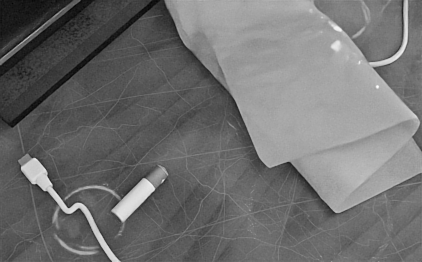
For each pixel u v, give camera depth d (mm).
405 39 469
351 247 391
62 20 448
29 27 429
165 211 404
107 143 429
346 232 396
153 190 405
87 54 458
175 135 432
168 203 407
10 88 437
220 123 437
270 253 389
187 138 431
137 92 450
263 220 400
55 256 389
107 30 466
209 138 431
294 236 395
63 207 400
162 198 408
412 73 457
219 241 394
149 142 429
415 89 450
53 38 458
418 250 390
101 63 463
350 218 401
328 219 401
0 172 418
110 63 463
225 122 437
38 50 453
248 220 400
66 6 445
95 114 441
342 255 389
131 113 441
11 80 440
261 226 398
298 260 387
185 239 394
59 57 451
